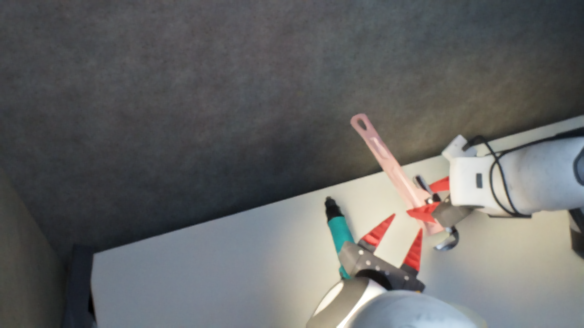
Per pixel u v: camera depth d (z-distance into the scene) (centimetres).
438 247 101.8
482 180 84.0
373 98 133.2
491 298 114.7
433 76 134.2
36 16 91.6
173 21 100.4
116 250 120.2
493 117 155.1
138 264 118.5
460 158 84.2
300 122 131.2
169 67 107.6
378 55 123.1
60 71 100.6
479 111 150.9
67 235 134.5
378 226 96.2
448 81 137.4
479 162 84.4
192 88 113.3
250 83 117.3
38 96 103.0
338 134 139.0
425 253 120.0
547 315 112.8
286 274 117.4
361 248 91.2
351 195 127.7
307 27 111.1
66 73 101.3
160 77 108.7
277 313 112.9
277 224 123.7
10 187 115.2
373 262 89.8
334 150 143.2
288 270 117.9
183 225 146.3
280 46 112.5
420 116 144.2
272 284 116.2
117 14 95.9
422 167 131.8
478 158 84.5
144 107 112.9
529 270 118.0
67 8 92.3
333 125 135.8
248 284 116.2
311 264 118.6
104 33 97.8
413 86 134.6
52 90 103.1
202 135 124.1
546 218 124.6
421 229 98.2
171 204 138.4
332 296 73.1
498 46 133.7
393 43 121.9
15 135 107.9
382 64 125.6
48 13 91.9
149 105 113.0
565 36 139.0
